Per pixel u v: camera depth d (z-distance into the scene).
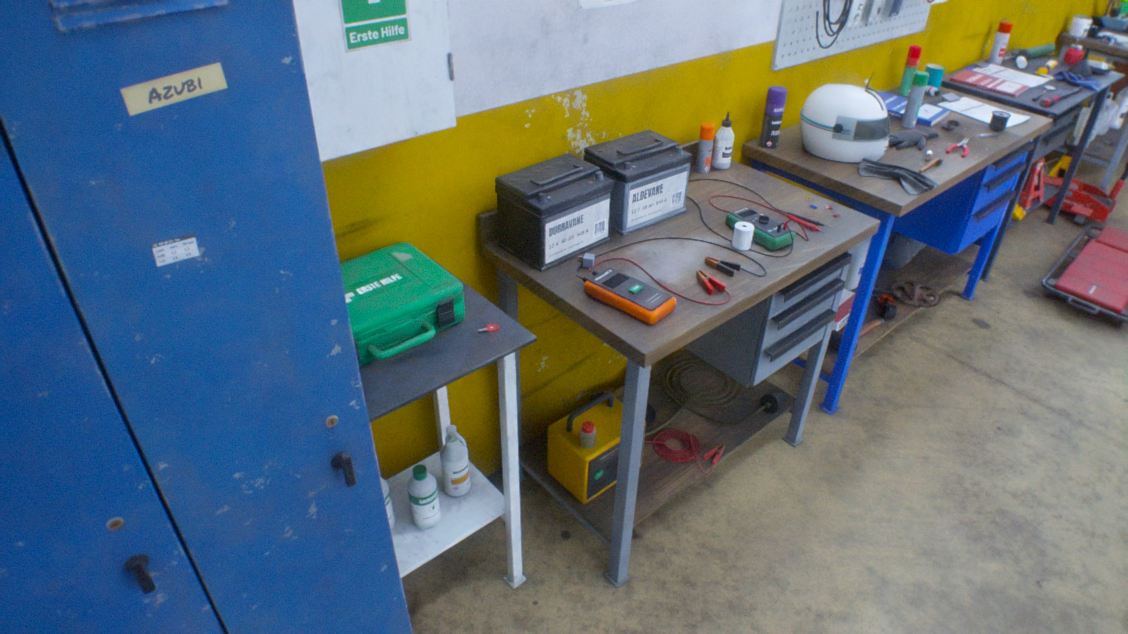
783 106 2.347
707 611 1.960
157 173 0.805
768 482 2.354
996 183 2.699
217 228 0.882
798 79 2.527
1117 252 3.487
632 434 1.685
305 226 0.963
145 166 0.793
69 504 0.905
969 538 2.172
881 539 2.168
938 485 2.351
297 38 0.843
